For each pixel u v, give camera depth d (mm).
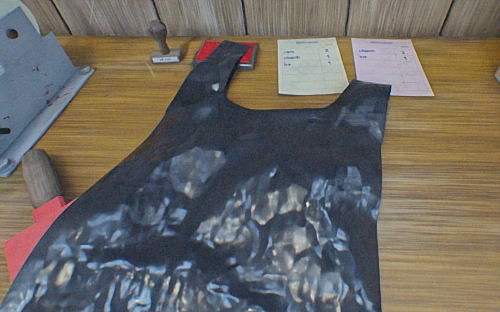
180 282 247
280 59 486
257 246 269
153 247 266
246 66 460
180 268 253
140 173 303
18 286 223
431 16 504
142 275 245
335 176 298
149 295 239
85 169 340
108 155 353
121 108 411
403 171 330
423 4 489
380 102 368
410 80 441
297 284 250
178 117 380
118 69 476
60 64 438
